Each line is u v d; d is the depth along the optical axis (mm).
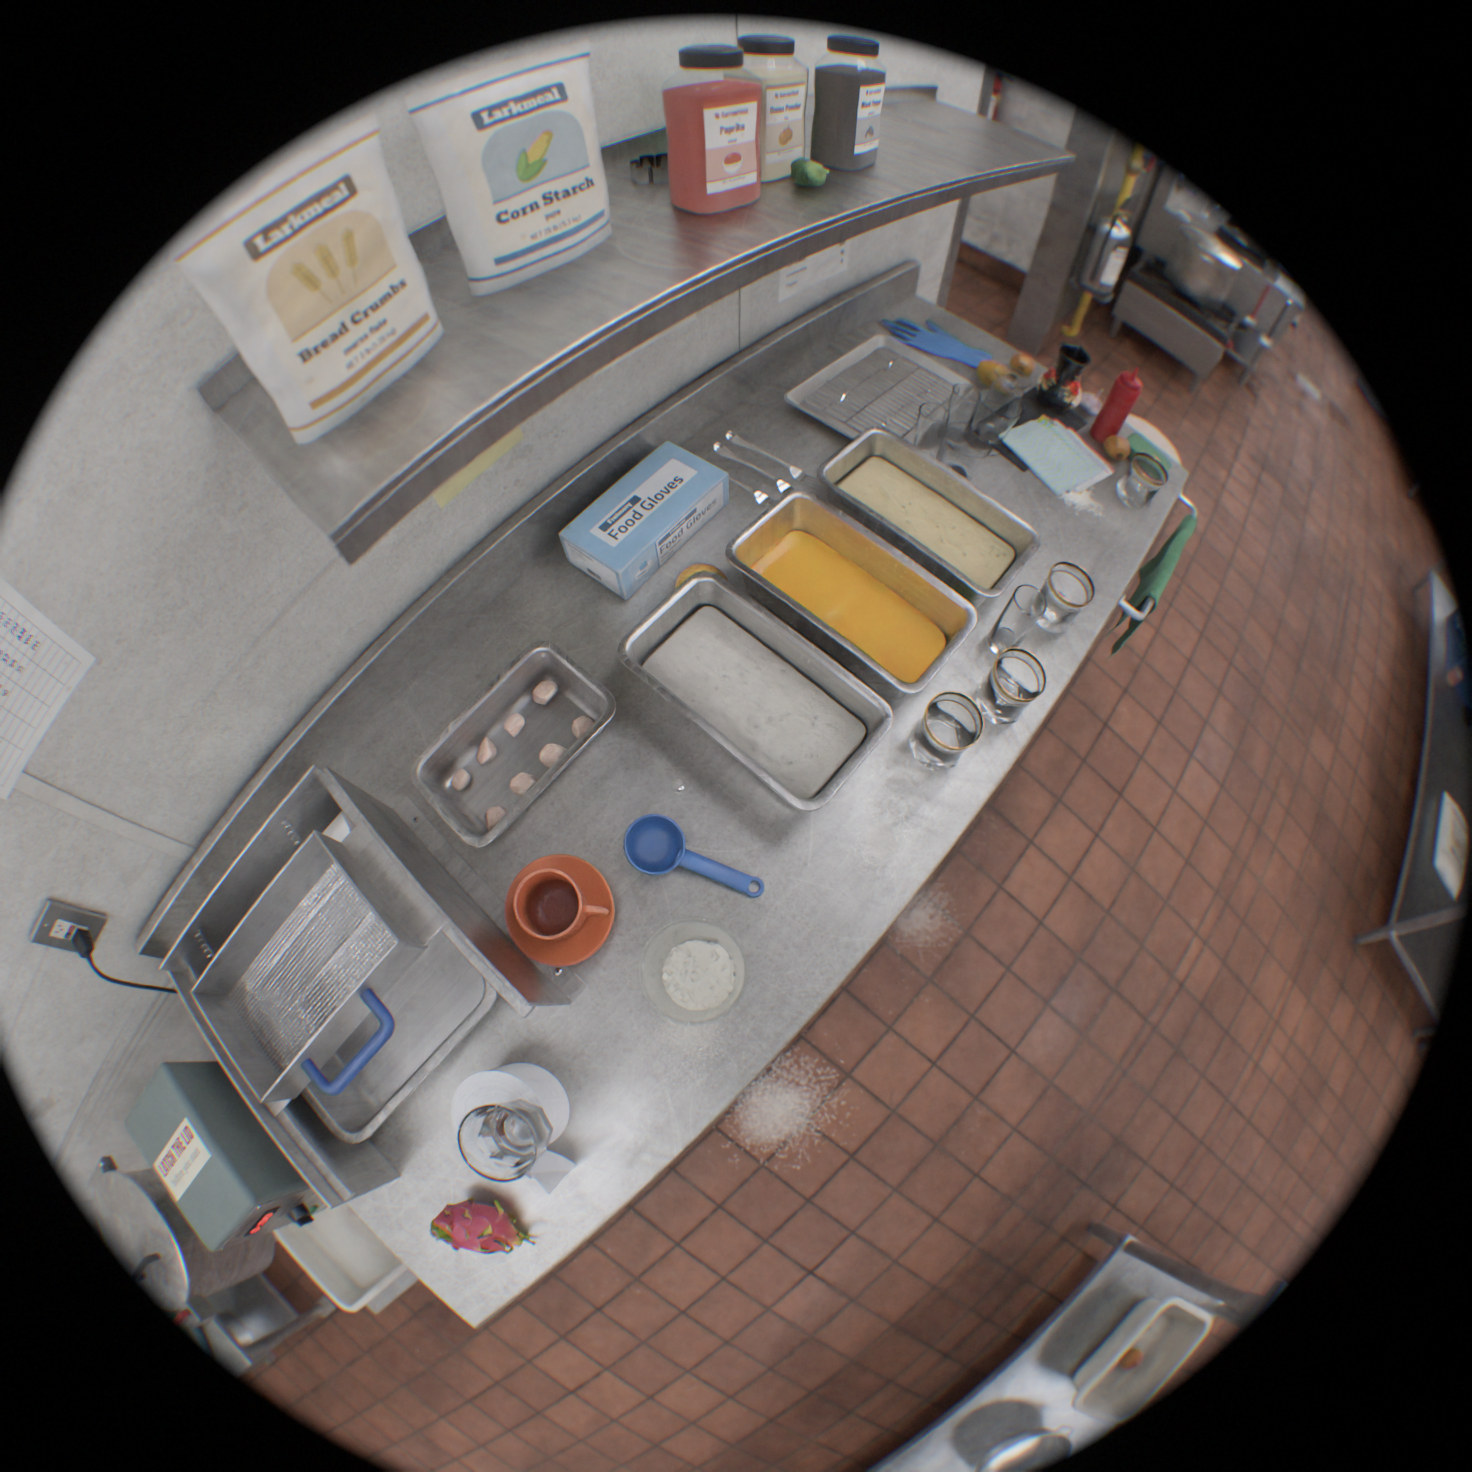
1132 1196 1440
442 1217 663
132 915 733
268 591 669
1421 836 1458
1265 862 1723
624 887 872
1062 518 1041
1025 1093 1572
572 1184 755
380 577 818
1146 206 1994
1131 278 2116
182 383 395
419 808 910
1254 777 1812
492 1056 808
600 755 926
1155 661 1943
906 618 942
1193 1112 1503
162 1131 661
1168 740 1859
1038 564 1010
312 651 798
